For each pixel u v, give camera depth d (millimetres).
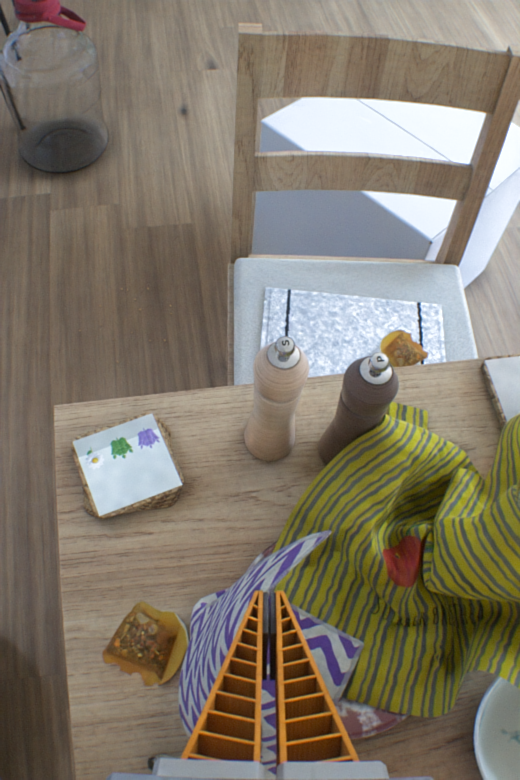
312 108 1441
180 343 1665
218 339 1678
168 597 643
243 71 927
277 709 195
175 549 667
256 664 204
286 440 693
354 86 969
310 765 151
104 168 1942
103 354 1635
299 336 1120
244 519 687
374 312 1155
